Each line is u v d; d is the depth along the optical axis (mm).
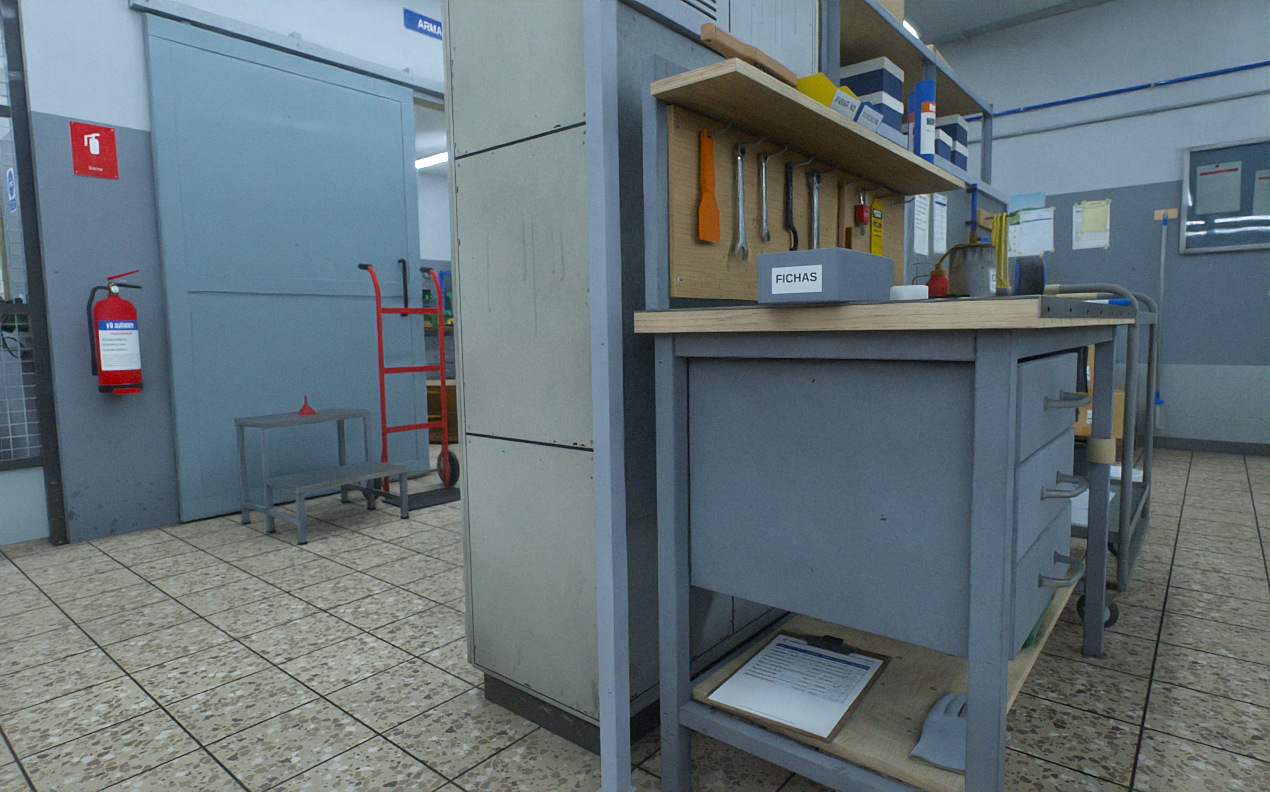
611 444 1197
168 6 3004
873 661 1316
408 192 3933
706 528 1192
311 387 3563
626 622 1249
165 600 2249
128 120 2965
